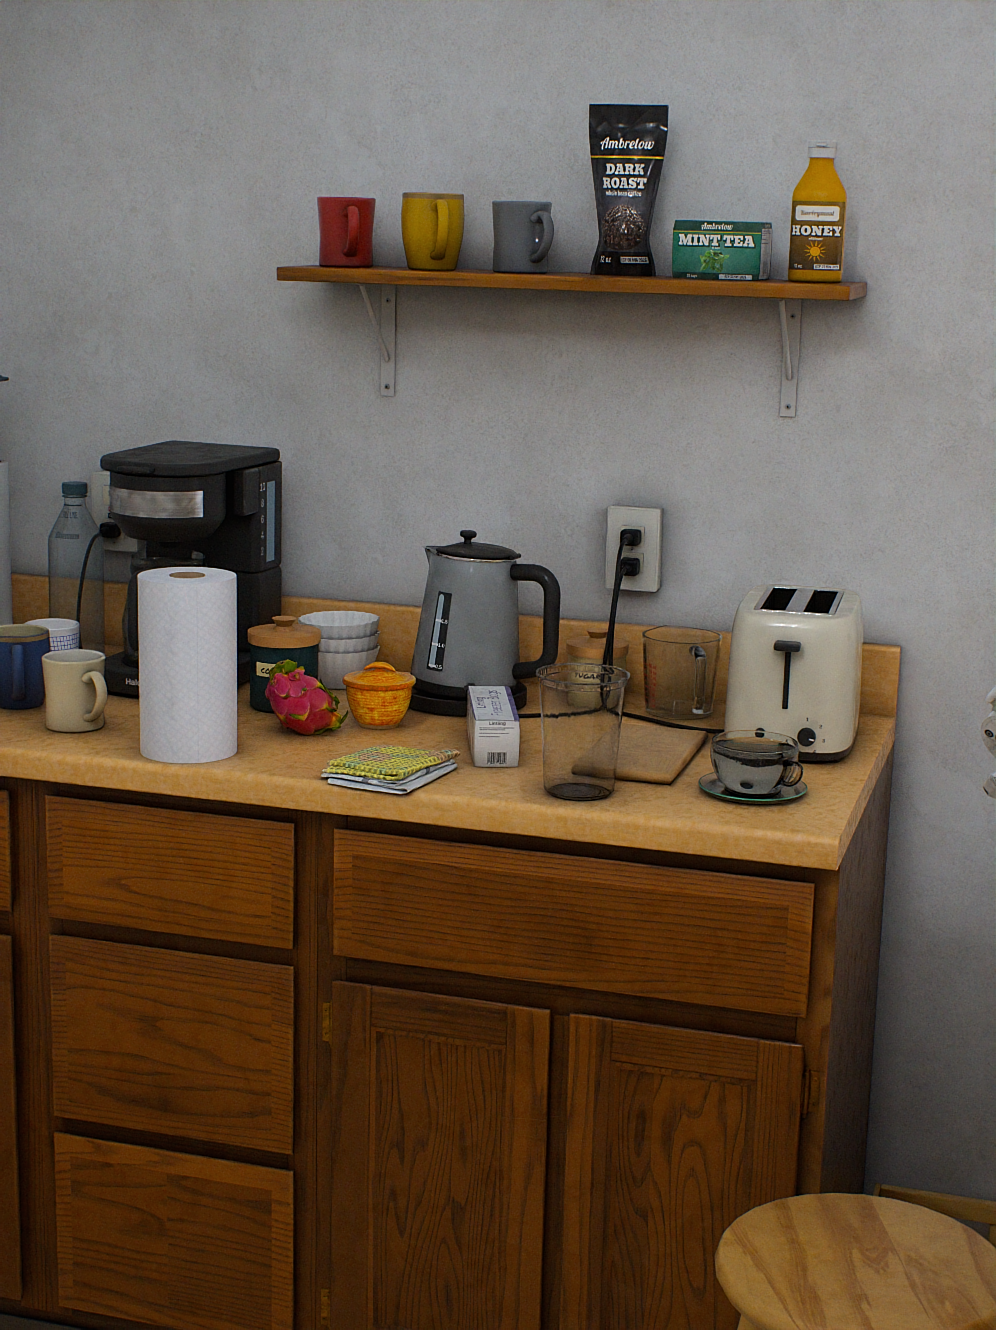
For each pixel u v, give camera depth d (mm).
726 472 2901
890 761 2870
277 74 2973
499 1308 2573
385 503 3061
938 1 2690
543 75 2861
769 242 2749
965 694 2867
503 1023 2489
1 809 2640
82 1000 2659
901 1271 2138
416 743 2674
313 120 2971
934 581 2847
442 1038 2520
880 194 2761
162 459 2834
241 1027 2598
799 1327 2035
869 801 2621
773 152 2791
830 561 2884
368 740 2683
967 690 2865
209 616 2520
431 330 2984
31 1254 2793
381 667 2741
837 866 2318
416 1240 2595
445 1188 2567
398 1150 2576
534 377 2954
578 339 2923
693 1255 2486
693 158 2824
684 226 2737
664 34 2801
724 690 2946
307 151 2983
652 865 2398
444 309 2972
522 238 2777
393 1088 2560
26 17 3068
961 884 2924
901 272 2774
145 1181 2689
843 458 2849
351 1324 2641
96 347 3146
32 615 3252
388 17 2908
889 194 2758
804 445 2861
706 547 2931
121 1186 2701
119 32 3030
